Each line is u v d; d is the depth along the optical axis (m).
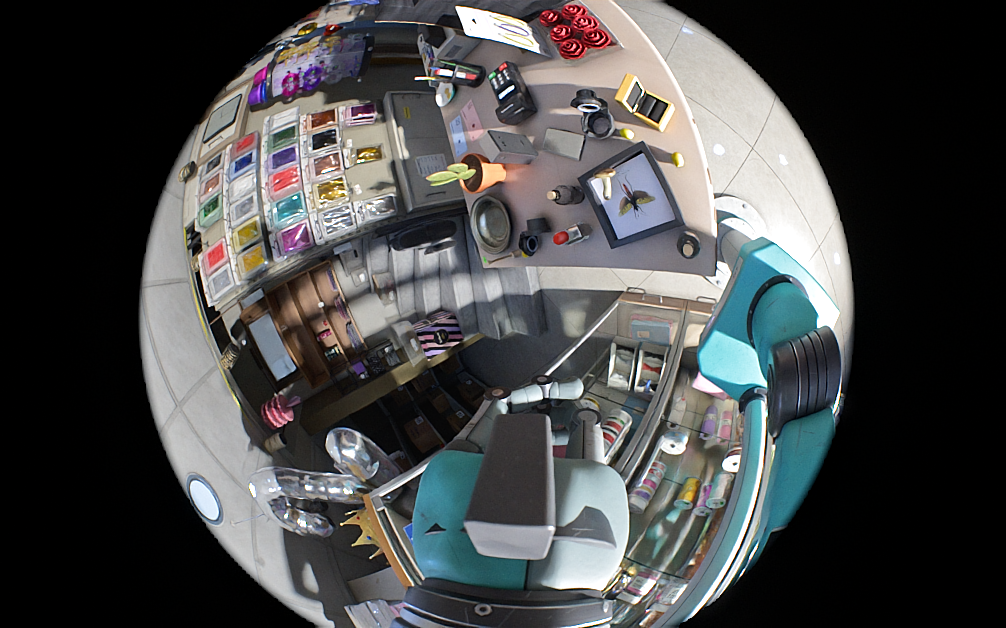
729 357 0.249
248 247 0.568
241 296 0.658
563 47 0.164
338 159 0.749
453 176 0.441
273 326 1.443
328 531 0.332
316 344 1.688
